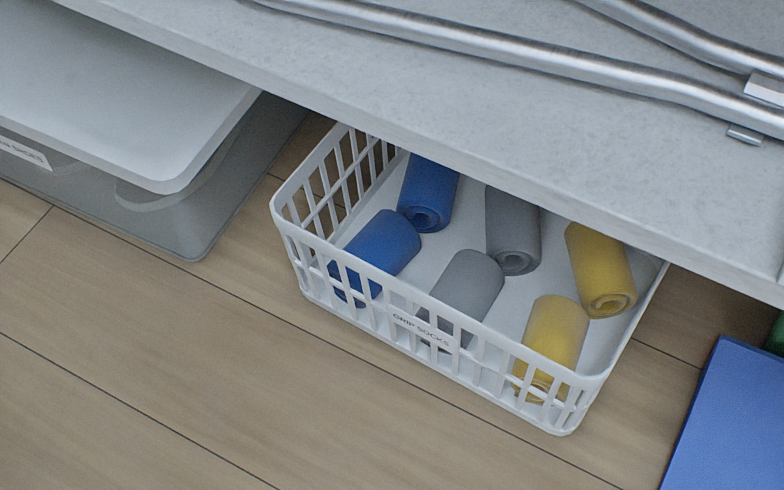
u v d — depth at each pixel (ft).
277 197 2.900
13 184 3.550
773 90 1.792
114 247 3.386
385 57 1.973
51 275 3.322
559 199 1.793
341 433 2.983
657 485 2.879
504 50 1.879
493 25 2.024
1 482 2.901
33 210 3.481
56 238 3.410
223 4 2.068
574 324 2.973
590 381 2.537
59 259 3.359
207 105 2.999
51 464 2.933
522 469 2.911
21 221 3.454
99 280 3.308
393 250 3.148
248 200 3.497
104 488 2.888
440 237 3.381
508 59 1.888
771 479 2.754
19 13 3.247
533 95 1.909
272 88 1.998
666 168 1.802
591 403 3.032
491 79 1.935
